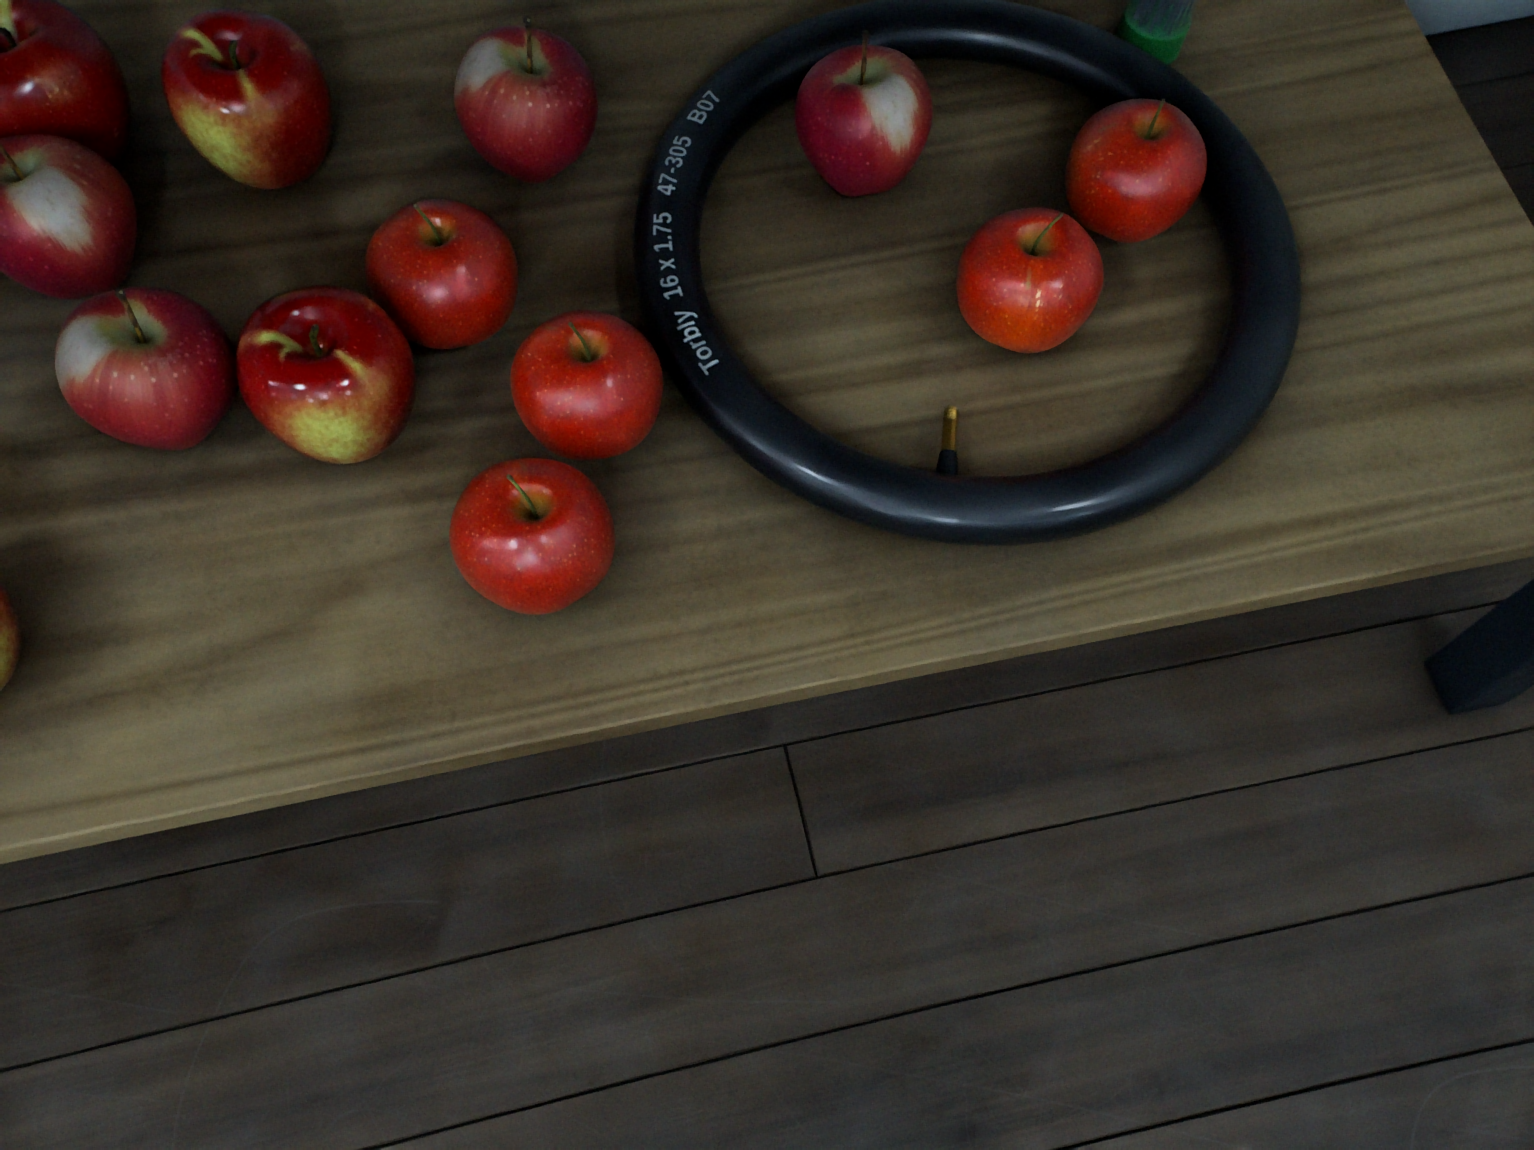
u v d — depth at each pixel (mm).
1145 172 712
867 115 708
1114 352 735
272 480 670
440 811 826
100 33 785
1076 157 733
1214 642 907
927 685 881
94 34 700
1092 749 868
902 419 709
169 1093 751
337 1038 767
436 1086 759
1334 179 795
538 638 642
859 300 741
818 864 825
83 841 599
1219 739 877
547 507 607
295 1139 744
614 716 627
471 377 704
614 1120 756
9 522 652
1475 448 720
